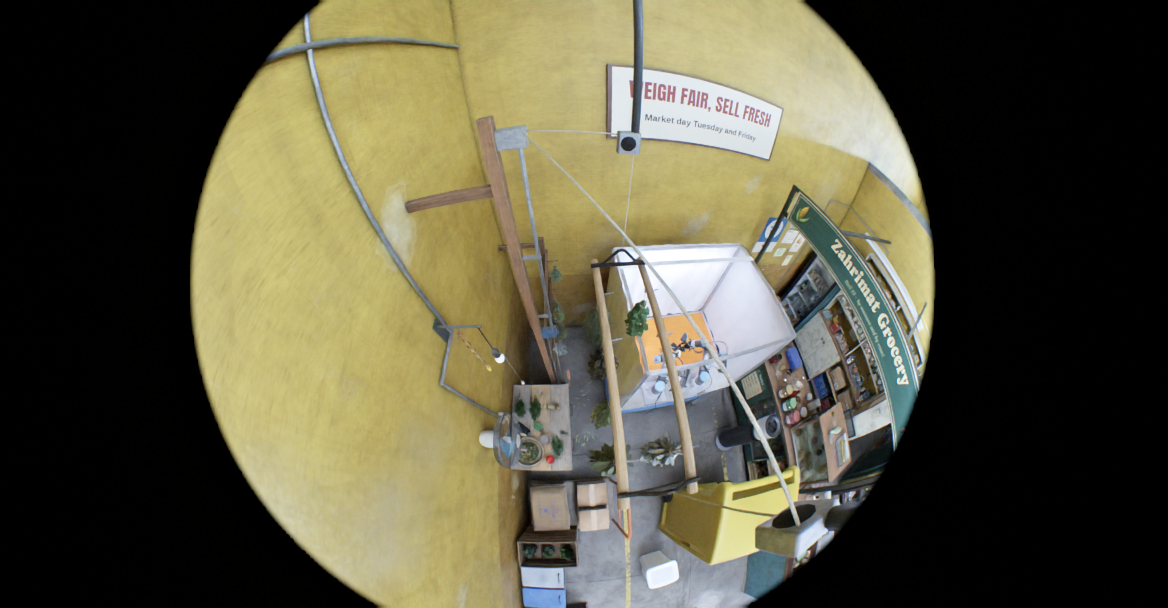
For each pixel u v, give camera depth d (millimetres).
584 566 1265
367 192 522
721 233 2088
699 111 1194
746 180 1595
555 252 2272
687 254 1742
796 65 629
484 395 1382
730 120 1195
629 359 1324
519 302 2763
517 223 1995
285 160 210
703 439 2145
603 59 1005
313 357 317
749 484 904
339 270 432
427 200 720
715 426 2218
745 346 1639
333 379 364
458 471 840
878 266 1028
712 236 2124
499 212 779
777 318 1259
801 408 1371
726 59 846
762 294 1433
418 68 609
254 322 168
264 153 145
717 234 2101
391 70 461
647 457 645
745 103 1056
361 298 514
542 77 1102
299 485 135
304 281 315
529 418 1867
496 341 1777
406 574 216
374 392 503
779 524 57
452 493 722
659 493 343
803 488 830
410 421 634
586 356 3058
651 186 1734
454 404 981
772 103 979
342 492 241
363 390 461
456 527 625
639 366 1125
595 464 667
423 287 860
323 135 301
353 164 440
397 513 377
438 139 919
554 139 1448
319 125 276
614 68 1034
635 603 758
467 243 1341
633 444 2256
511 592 688
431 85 748
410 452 576
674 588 819
